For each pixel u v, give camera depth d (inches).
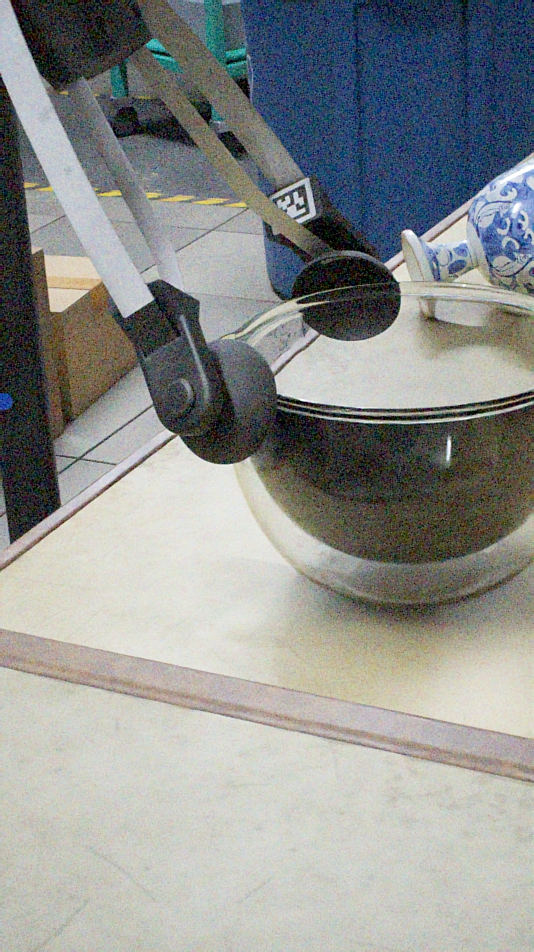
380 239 118.86
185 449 30.34
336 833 10.48
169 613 25.35
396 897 9.92
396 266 38.20
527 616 24.69
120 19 24.50
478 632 24.38
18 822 10.76
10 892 10.16
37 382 51.68
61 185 23.10
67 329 107.54
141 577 26.36
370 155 116.52
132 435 106.93
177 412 22.84
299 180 27.19
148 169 158.42
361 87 114.72
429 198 117.47
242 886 10.09
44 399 51.99
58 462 104.10
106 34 24.15
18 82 23.23
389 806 10.69
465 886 9.97
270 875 10.17
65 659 12.41
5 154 49.00
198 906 9.95
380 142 116.00
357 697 23.10
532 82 118.04
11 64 23.26
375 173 116.97
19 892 10.15
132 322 23.15
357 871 10.15
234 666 23.97
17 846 10.54
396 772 11.00
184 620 25.15
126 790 10.99
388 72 113.95
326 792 10.85
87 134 171.07
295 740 11.38
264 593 25.71
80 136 170.42
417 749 11.21
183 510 28.26
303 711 11.64
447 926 9.68
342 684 23.41
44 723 11.72
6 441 52.30
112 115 167.97
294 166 27.18
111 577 26.41
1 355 51.26
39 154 23.19
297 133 118.46
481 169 116.93
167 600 25.69
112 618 25.32
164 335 23.03
